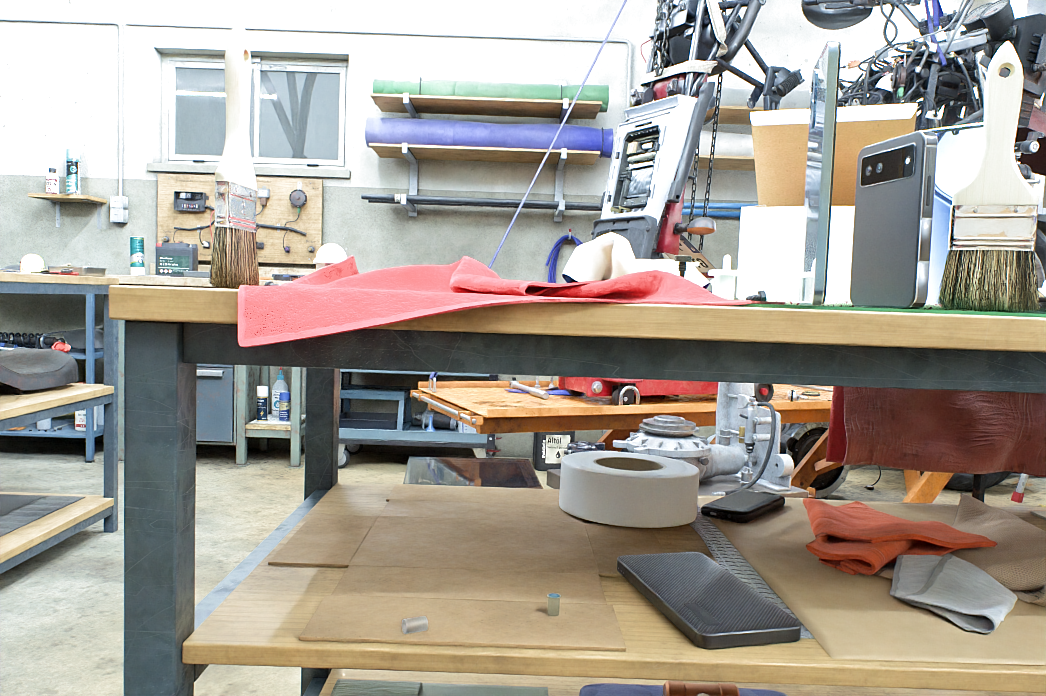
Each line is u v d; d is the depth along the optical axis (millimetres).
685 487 873
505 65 4145
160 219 4159
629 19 4128
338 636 562
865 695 1016
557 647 560
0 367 2325
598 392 2241
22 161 4181
